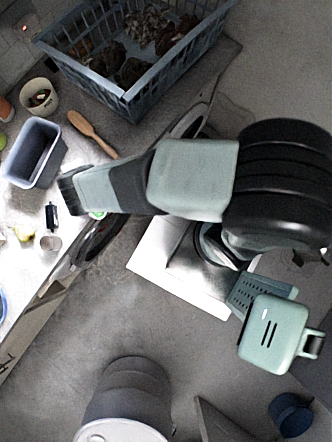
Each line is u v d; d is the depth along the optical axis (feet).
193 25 2.524
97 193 1.104
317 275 5.652
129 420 3.088
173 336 5.513
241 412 5.375
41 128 2.465
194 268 2.343
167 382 5.044
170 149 0.786
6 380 5.342
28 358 5.408
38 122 2.344
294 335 0.867
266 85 3.262
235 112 4.371
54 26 2.040
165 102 2.803
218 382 5.437
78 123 2.650
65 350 5.446
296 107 3.216
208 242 1.867
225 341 5.516
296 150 0.582
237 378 5.448
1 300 2.598
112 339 5.487
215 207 0.706
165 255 3.129
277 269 5.652
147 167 0.824
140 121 2.781
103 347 5.469
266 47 2.663
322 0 1.634
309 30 2.049
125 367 4.784
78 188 1.214
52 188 2.713
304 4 1.810
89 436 3.082
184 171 0.754
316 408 5.085
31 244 2.664
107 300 5.553
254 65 3.076
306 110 3.123
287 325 0.891
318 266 5.669
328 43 2.024
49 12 2.385
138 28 2.581
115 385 4.073
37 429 5.244
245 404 5.394
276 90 3.211
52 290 4.457
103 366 5.433
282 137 0.600
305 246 0.669
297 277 5.644
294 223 0.557
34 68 2.828
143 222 5.691
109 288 5.574
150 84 2.230
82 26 2.885
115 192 1.000
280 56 2.643
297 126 0.591
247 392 5.420
